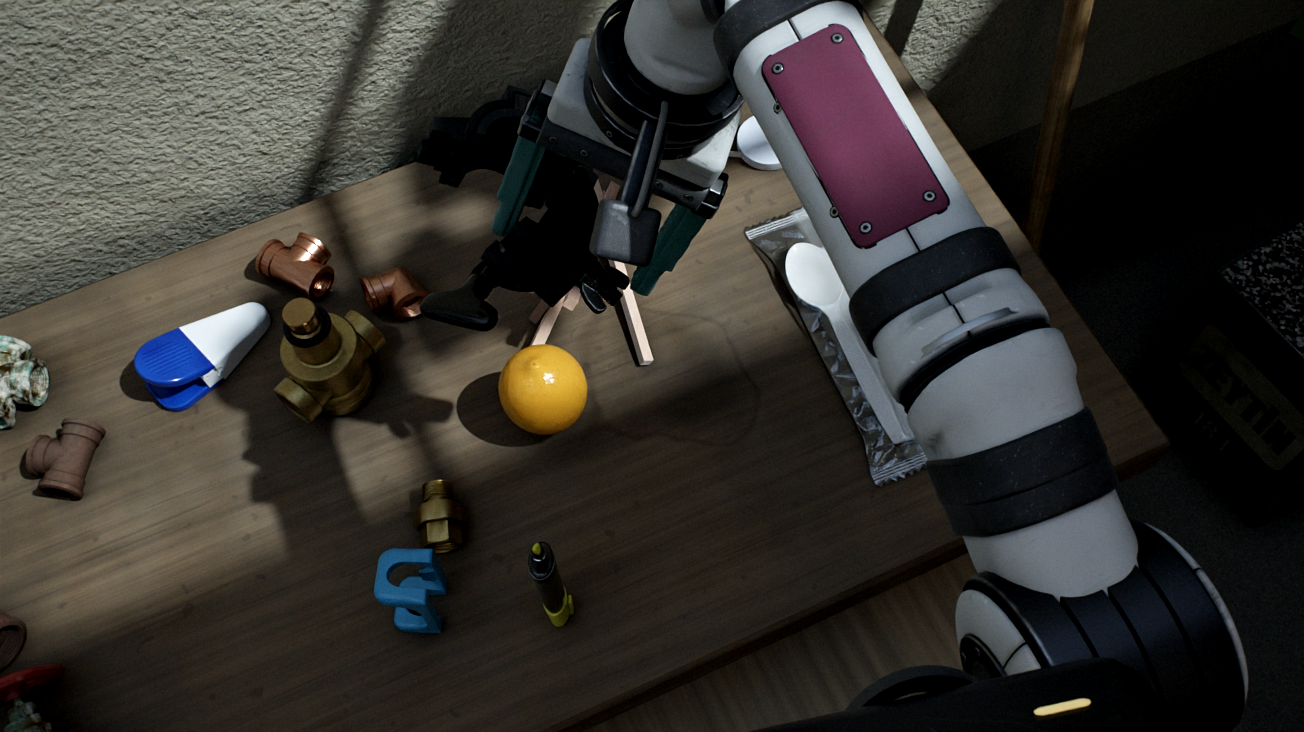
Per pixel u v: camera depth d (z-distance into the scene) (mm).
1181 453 1751
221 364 917
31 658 840
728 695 974
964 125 1395
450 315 640
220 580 860
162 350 907
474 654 831
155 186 950
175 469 899
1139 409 894
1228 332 1531
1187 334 1605
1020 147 1495
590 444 897
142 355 899
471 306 640
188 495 890
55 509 888
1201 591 368
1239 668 366
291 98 935
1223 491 1713
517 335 939
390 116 996
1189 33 1439
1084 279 1883
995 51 1295
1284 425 1528
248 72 897
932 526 860
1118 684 273
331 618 845
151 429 914
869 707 280
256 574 861
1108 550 374
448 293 649
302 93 935
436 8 922
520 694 818
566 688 818
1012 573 381
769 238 970
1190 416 1692
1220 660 364
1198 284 1872
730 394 911
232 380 930
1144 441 883
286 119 950
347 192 1004
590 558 858
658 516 870
